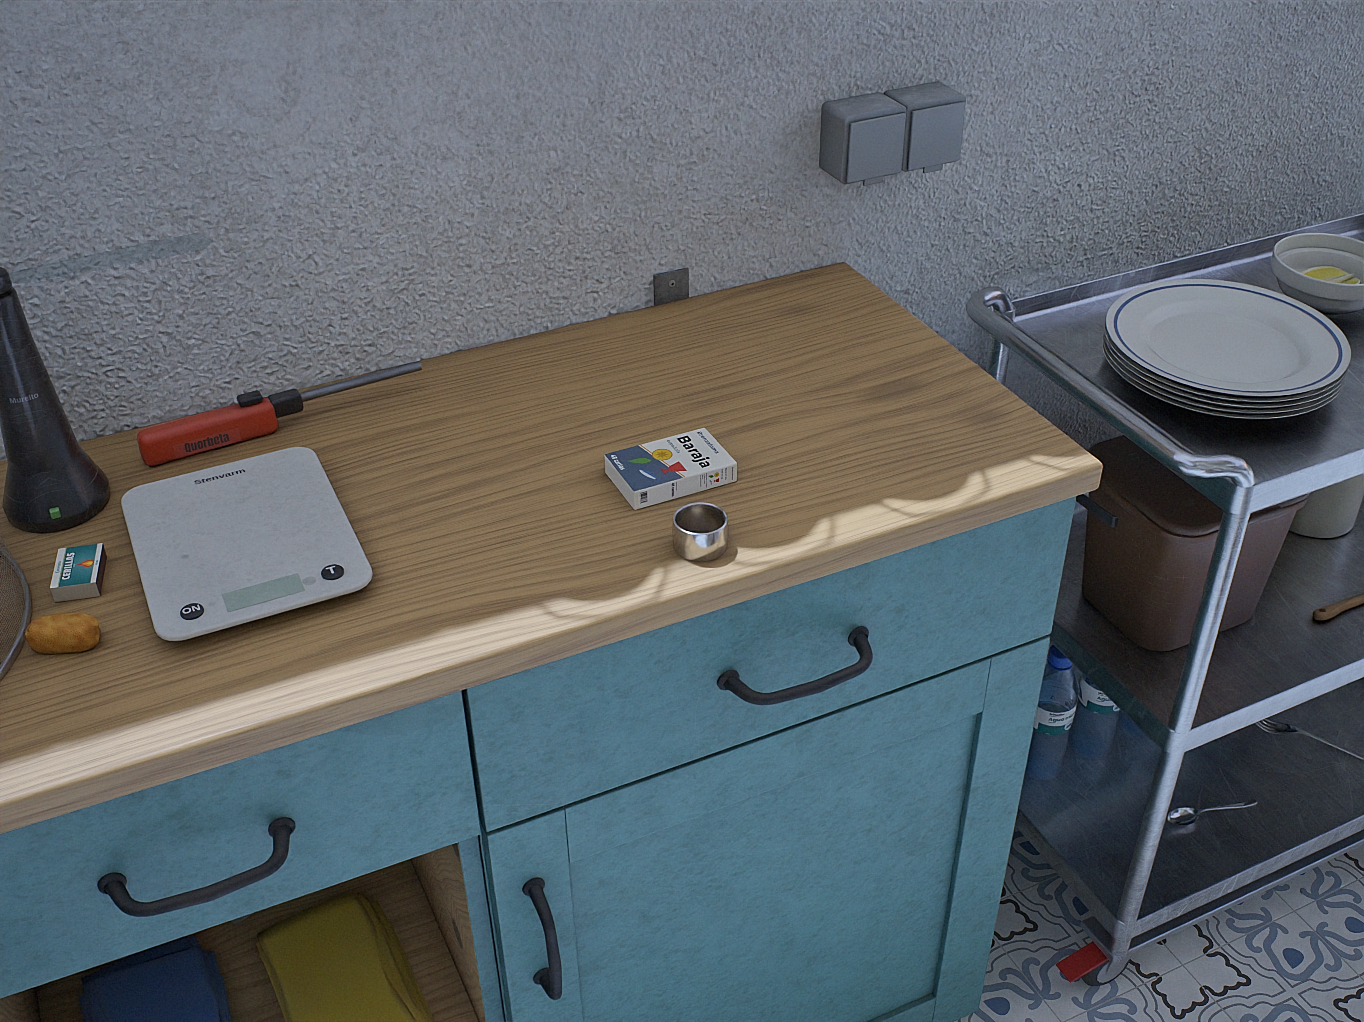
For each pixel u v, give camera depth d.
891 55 1.486
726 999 1.505
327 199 1.310
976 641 1.345
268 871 1.059
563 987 1.359
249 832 1.085
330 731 1.066
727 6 1.377
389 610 1.122
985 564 1.290
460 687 1.085
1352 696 2.103
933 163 1.519
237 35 1.198
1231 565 1.424
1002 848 1.565
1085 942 1.936
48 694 1.049
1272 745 2.026
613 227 1.455
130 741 1.008
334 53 1.241
